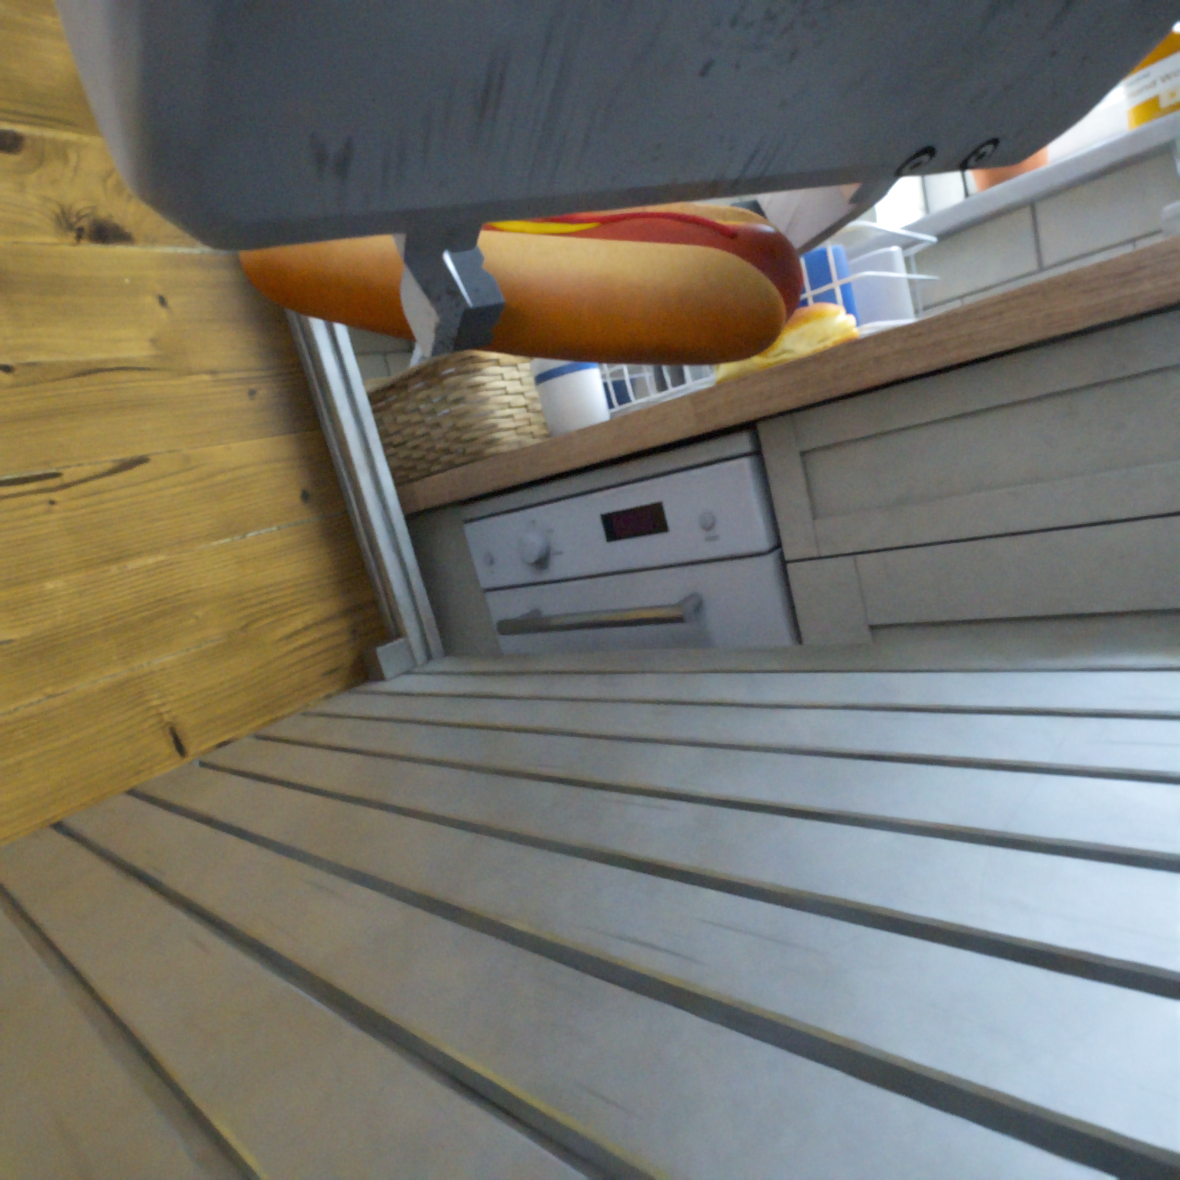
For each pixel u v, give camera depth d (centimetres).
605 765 40.1
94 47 7.2
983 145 15.4
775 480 71.0
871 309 90.8
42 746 57.3
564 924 26.9
